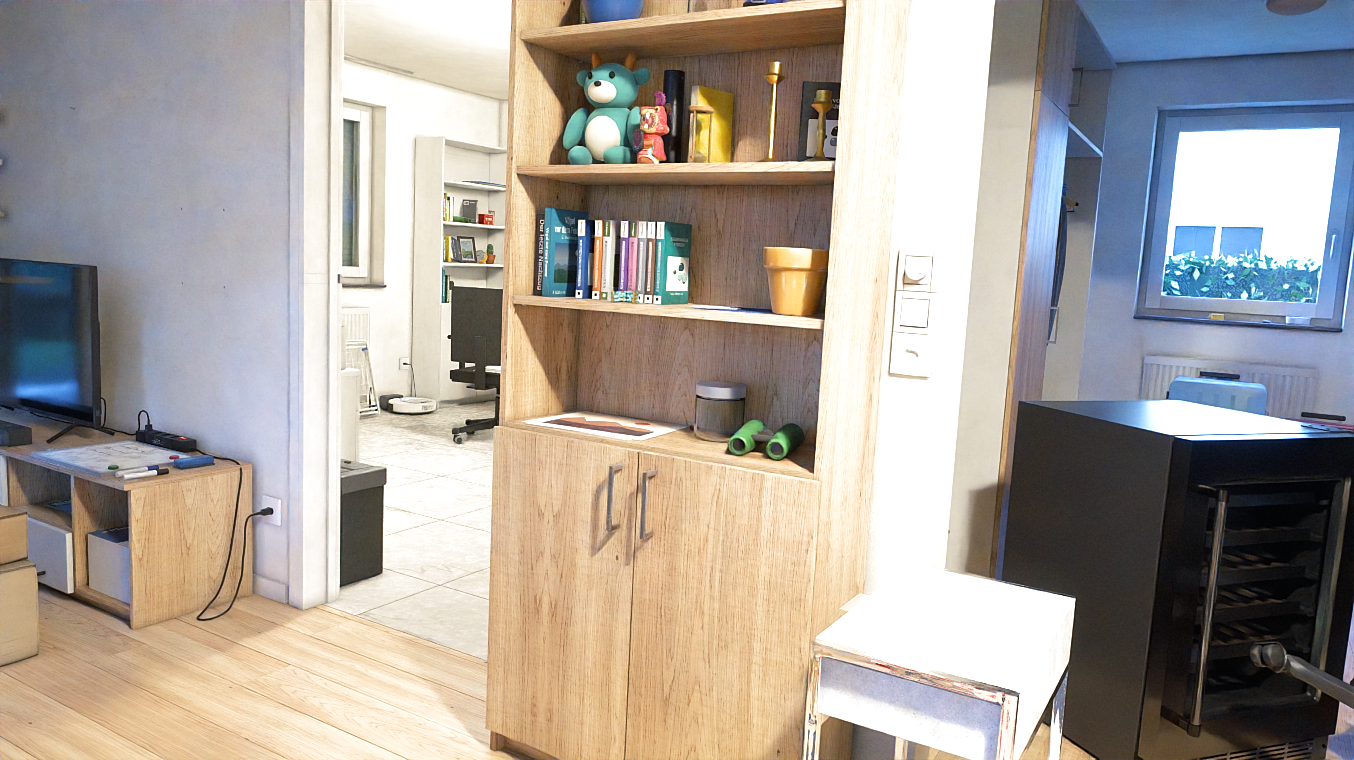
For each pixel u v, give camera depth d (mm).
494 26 5290
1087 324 5591
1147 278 5542
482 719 2398
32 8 3652
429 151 6970
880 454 2013
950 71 1876
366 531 3349
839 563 1881
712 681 1889
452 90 7315
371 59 6385
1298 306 5152
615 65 2057
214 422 3244
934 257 1912
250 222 3058
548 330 2247
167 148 3263
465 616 3072
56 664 2581
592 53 2104
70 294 3283
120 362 3522
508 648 2169
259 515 3153
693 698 1916
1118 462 2288
